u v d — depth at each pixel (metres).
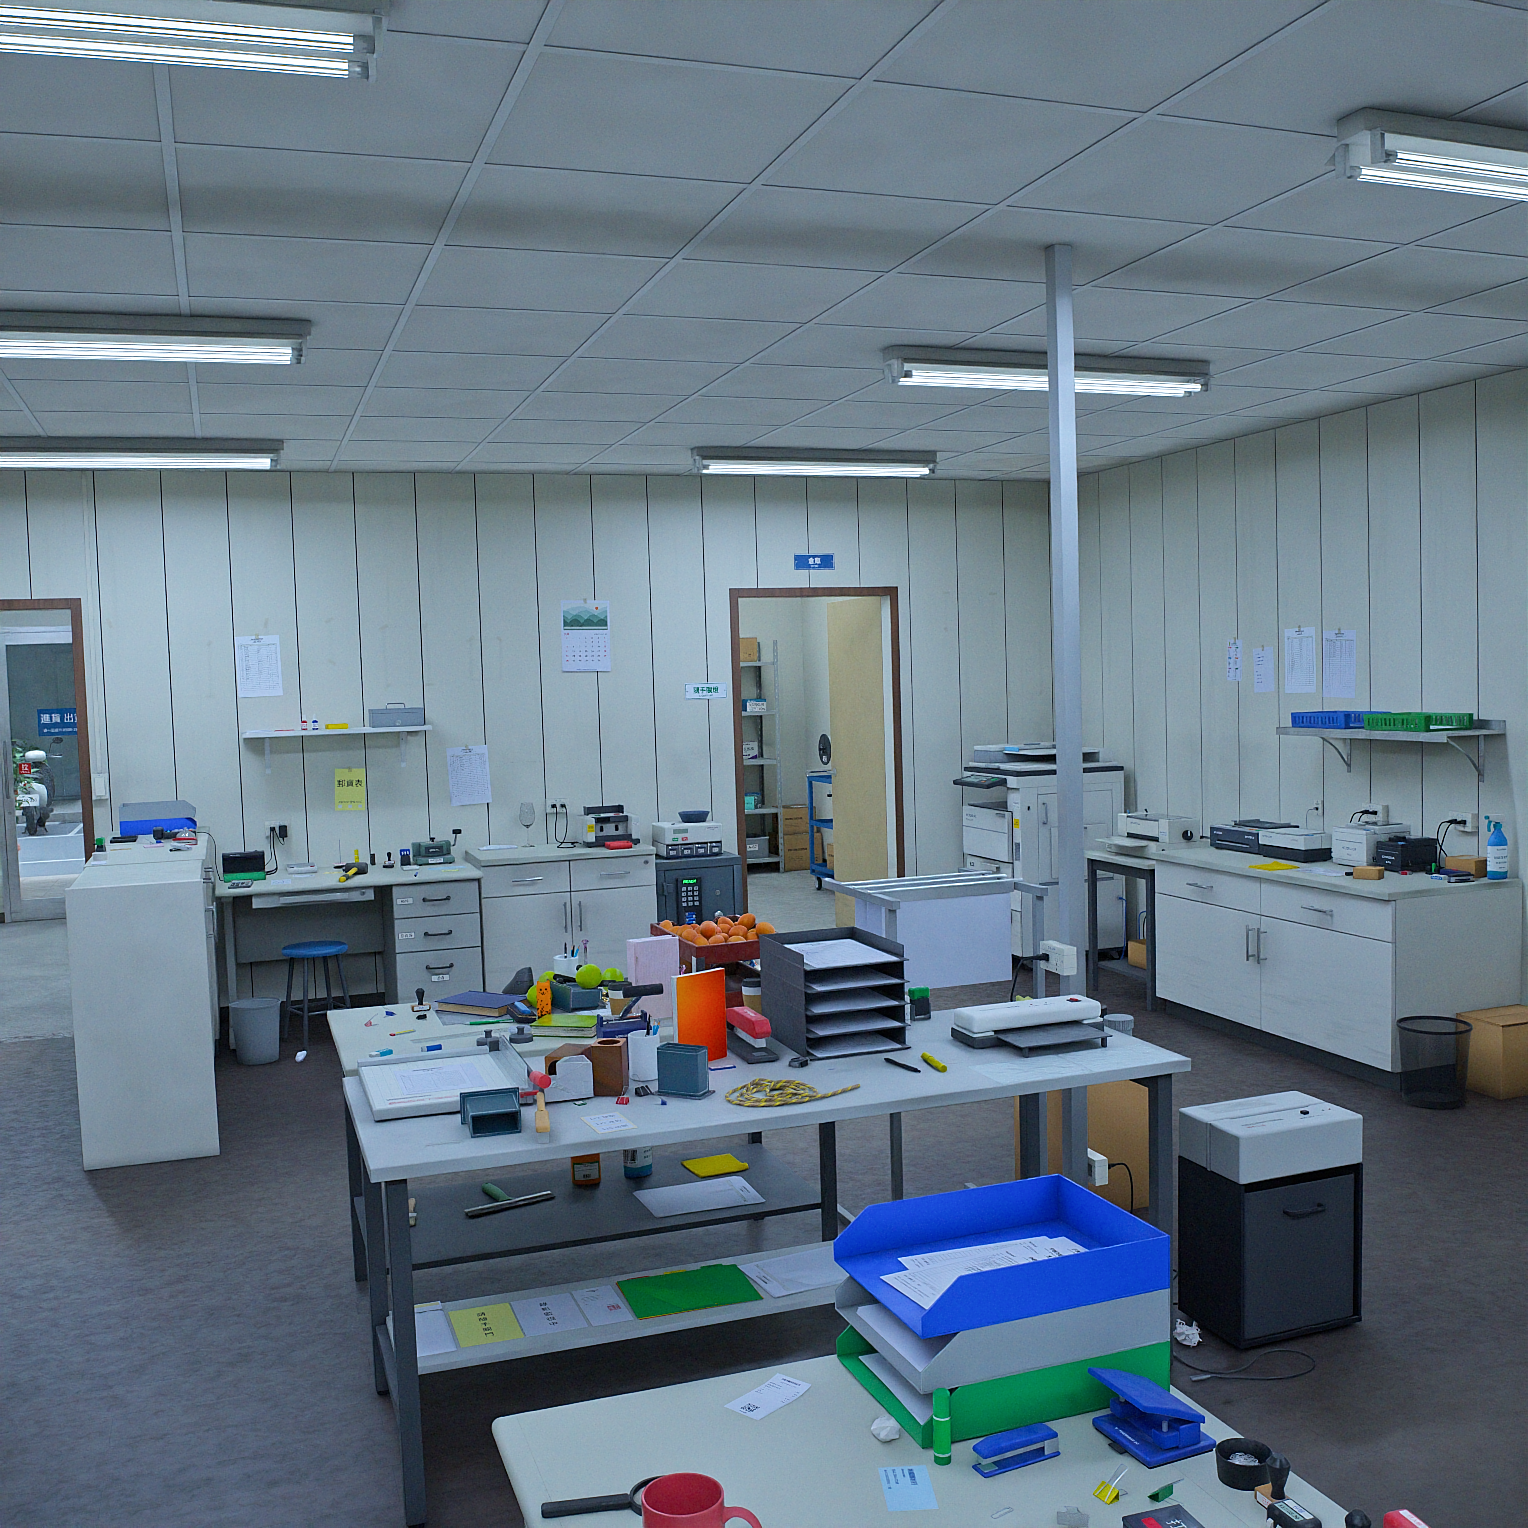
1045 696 8.817
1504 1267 3.921
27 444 6.071
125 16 2.118
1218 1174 3.555
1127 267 4.020
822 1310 3.835
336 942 6.973
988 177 3.254
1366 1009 5.645
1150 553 7.938
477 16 2.372
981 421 6.531
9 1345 3.725
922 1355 1.782
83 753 7.104
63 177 3.029
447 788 7.693
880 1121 5.447
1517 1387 3.266
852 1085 3.245
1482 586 5.826
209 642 7.275
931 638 8.554
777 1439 1.741
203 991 5.216
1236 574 7.271
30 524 6.981
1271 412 6.477
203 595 7.255
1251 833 6.709
